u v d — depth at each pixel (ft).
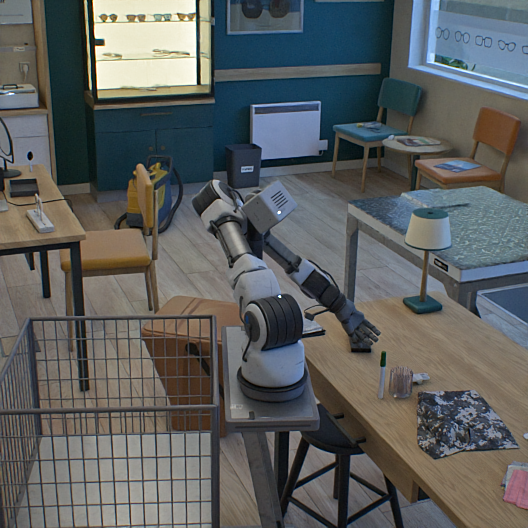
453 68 21.912
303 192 22.193
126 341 13.979
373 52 23.551
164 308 11.612
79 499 7.365
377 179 23.500
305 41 22.687
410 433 7.051
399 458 6.764
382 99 23.329
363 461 10.915
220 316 11.408
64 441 8.194
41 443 8.155
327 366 8.117
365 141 21.779
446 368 8.122
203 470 7.793
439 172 18.569
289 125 23.032
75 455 7.979
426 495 6.772
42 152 19.763
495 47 20.286
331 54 23.096
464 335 8.801
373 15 23.176
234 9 21.658
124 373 12.971
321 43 22.879
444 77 21.373
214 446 6.565
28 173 14.310
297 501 9.258
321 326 8.941
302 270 7.895
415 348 8.504
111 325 14.533
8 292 15.780
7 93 19.850
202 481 7.637
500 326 14.776
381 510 9.993
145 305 15.333
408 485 6.734
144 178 13.320
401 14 23.019
